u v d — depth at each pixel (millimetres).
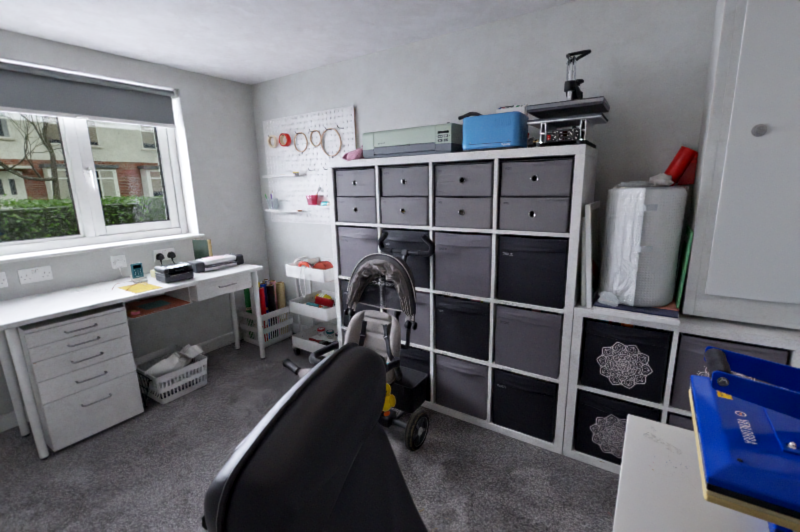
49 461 1868
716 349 753
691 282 1490
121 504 1606
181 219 2971
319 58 2567
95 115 2380
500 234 1888
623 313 1545
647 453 836
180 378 2522
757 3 1227
